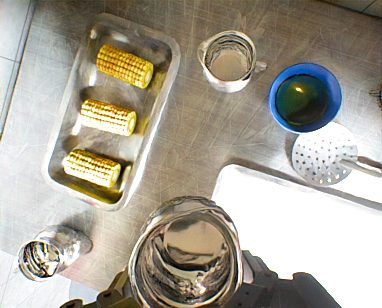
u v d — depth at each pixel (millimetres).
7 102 480
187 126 436
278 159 421
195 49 424
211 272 216
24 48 475
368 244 411
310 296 115
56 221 479
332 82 364
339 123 406
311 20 399
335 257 419
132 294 154
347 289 421
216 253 220
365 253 413
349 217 412
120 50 403
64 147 450
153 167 448
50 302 993
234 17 413
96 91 449
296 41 404
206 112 430
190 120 434
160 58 431
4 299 692
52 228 438
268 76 413
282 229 426
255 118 421
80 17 444
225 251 218
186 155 440
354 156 399
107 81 445
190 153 439
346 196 413
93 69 439
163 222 157
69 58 452
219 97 425
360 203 411
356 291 419
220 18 416
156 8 427
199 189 441
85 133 458
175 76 432
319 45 400
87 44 405
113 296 134
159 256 219
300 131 371
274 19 406
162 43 398
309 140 405
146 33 392
